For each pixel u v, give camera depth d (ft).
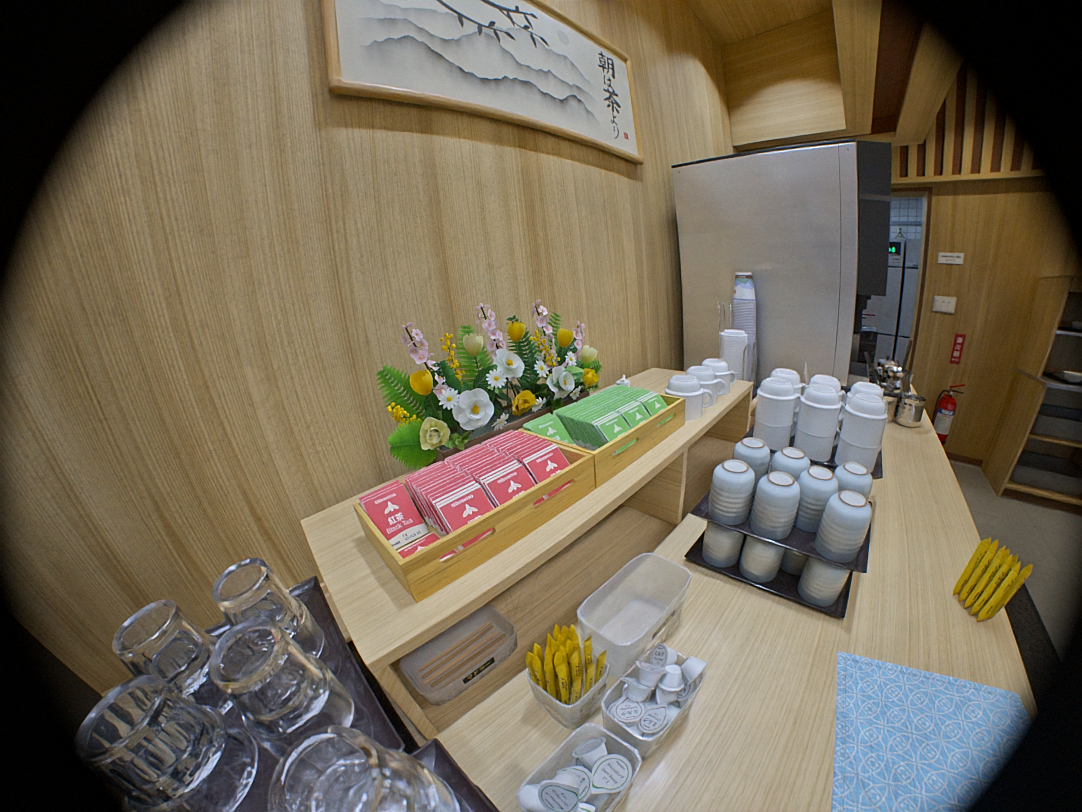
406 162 1.741
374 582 1.223
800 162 2.451
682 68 3.492
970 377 5.636
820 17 3.028
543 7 1.877
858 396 1.686
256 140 1.160
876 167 2.056
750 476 1.676
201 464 1.367
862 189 2.186
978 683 0.819
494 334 2.124
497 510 1.301
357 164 1.554
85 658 0.965
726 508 1.733
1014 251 4.183
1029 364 4.277
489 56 1.777
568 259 2.860
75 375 0.885
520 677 1.421
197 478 1.359
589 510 1.554
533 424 2.007
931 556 1.479
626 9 2.536
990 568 1.006
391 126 1.597
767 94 4.149
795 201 2.659
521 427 2.179
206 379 1.323
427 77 1.576
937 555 1.469
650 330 3.965
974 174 4.133
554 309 2.880
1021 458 4.912
